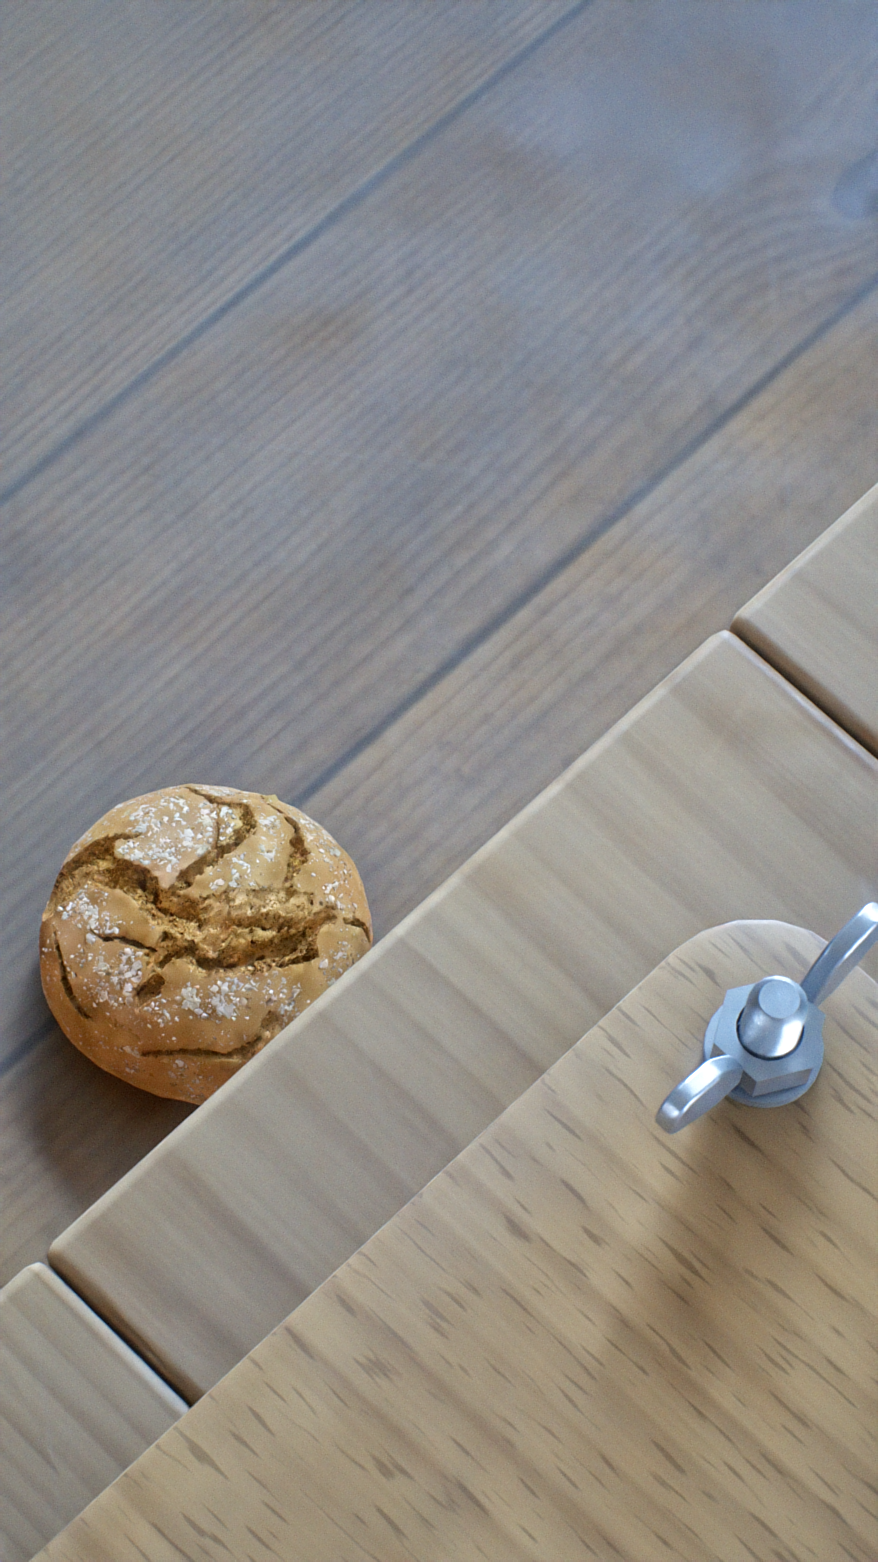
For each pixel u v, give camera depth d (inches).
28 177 54.05
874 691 18.64
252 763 50.92
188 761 50.92
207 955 47.78
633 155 54.27
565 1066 16.62
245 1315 17.51
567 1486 15.97
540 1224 16.37
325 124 54.40
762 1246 16.34
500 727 51.13
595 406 52.85
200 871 48.16
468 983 18.09
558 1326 16.21
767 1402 16.10
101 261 53.58
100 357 53.05
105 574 51.88
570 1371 16.14
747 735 18.55
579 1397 16.10
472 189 54.05
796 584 18.84
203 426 52.68
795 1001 16.06
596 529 52.18
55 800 50.70
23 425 52.66
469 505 52.30
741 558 52.05
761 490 52.42
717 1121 16.54
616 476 52.47
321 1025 18.01
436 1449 16.02
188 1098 48.36
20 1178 48.86
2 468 52.43
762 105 54.58
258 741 51.03
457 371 53.02
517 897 18.24
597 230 53.83
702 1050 16.65
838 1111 16.56
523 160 54.22
